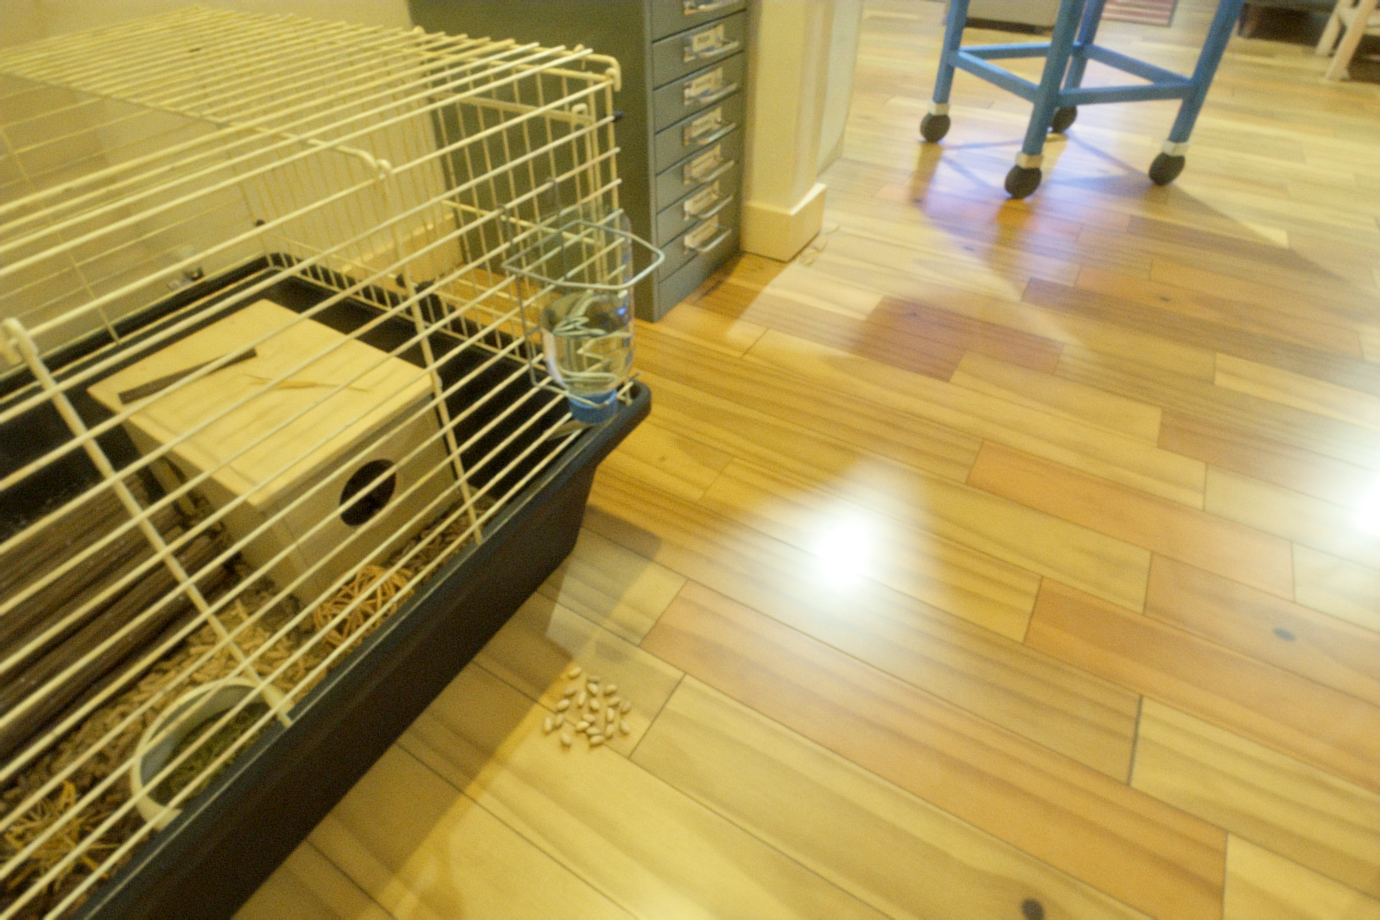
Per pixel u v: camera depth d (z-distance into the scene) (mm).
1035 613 674
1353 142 1697
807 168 1194
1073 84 1658
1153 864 503
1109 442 858
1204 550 726
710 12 926
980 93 1997
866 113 1859
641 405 621
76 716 297
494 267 1202
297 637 651
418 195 644
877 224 1336
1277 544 729
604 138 936
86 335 707
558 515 645
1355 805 526
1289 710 589
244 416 636
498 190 1095
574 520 693
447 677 612
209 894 441
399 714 562
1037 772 559
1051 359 993
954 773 561
